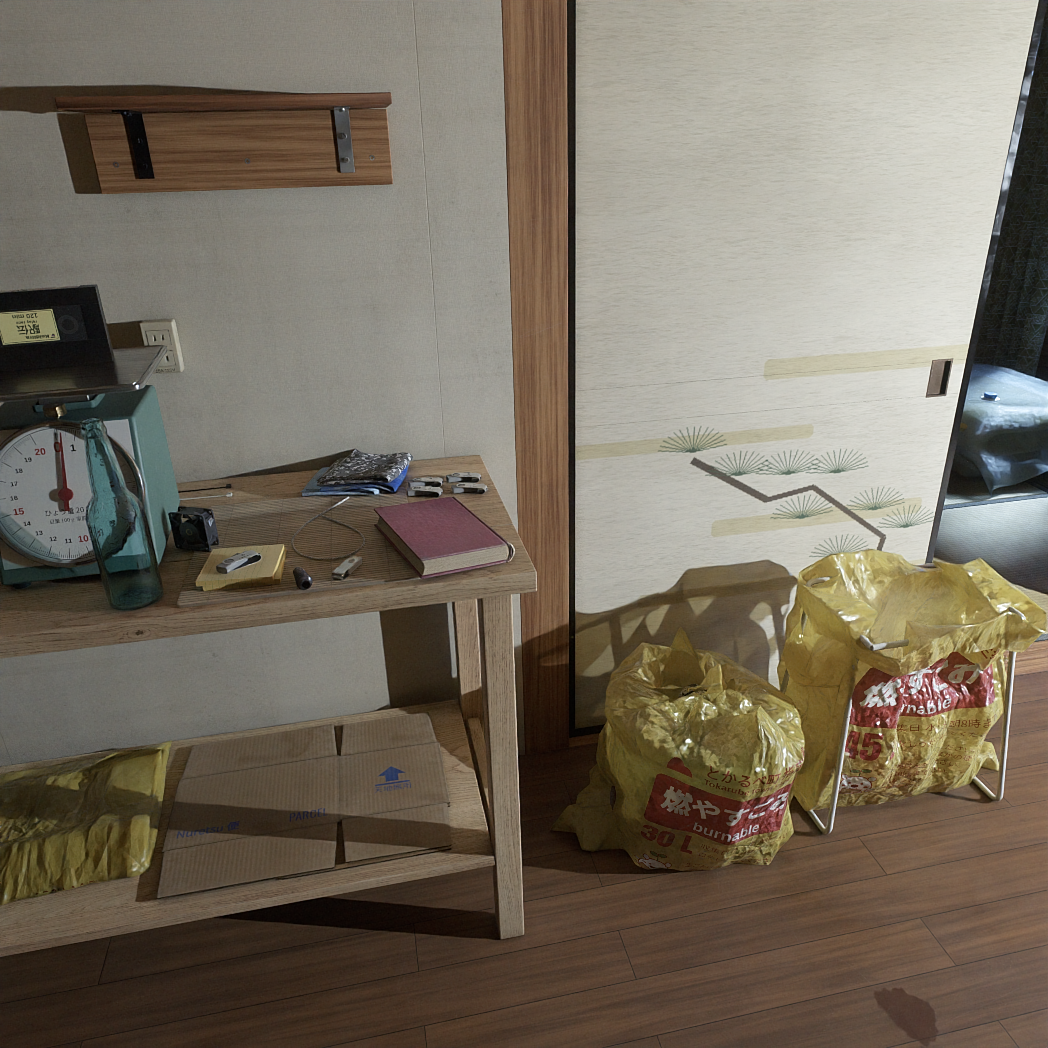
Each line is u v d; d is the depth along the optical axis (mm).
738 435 1768
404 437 1577
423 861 1409
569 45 1394
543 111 1395
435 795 1540
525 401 1599
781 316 1677
